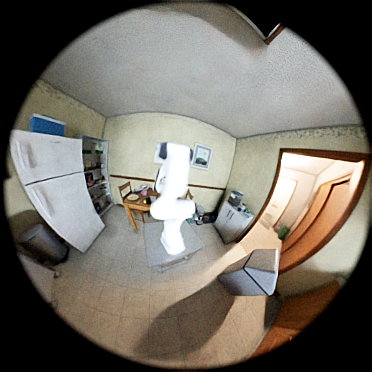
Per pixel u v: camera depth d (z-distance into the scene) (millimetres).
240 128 888
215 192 1778
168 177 285
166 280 334
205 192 1705
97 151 579
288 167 861
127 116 683
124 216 1104
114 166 993
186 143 1233
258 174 892
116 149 887
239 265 328
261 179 828
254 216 852
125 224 939
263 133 632
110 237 525
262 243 782
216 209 2027
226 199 1724
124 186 891
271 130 446
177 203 345
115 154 916
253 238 1011
